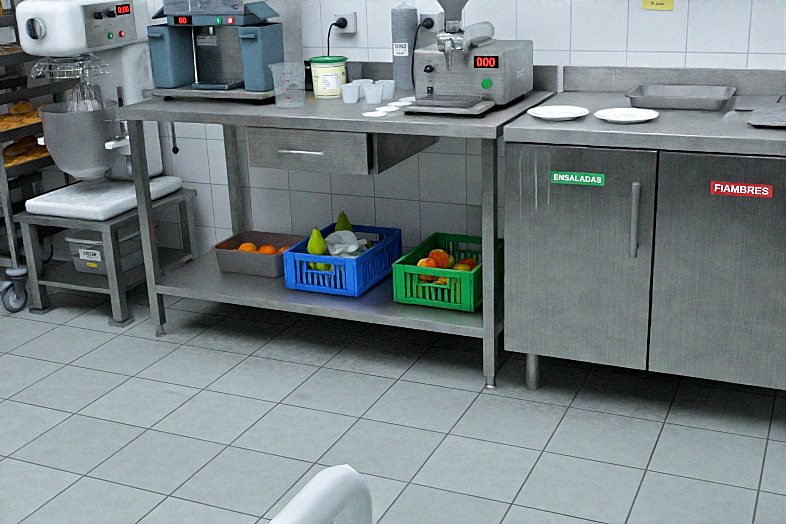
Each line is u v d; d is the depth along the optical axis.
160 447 2.990
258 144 3.332
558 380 3.330
